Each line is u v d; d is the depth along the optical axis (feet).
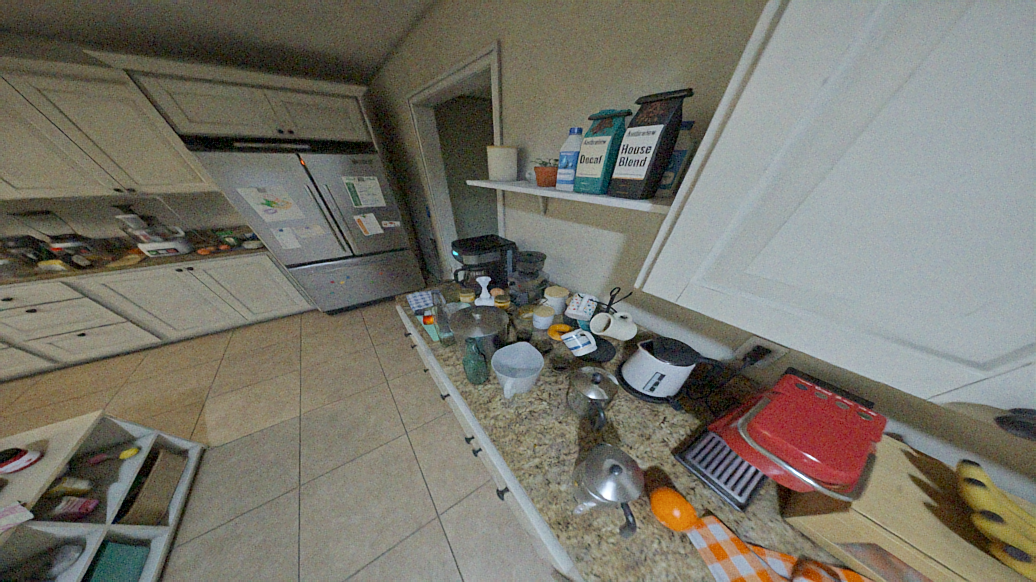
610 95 2.087
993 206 0.575
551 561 1.792
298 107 4.976
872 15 0.588
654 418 2.131
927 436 1.520
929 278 0.682
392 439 4.245
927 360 0.743
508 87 2.915
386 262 7.329
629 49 1.848
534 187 2.531
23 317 4.755
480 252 3.458
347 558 2.974
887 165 0.657
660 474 1.749
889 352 0.794
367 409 4.752
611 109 1.931
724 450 1.791
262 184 4.960
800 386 1.465
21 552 2.278
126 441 3.356
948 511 1.221
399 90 5.297
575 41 2.119
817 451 1.143
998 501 1.125
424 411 4.722
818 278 0.850
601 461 1.408
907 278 0.709
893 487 1.310
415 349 6.269
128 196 5.220
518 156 3.292
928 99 0.580
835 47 0.641
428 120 5.372
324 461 3.928
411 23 3.807
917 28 0.562
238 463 3.894
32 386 5.178
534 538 2.204
